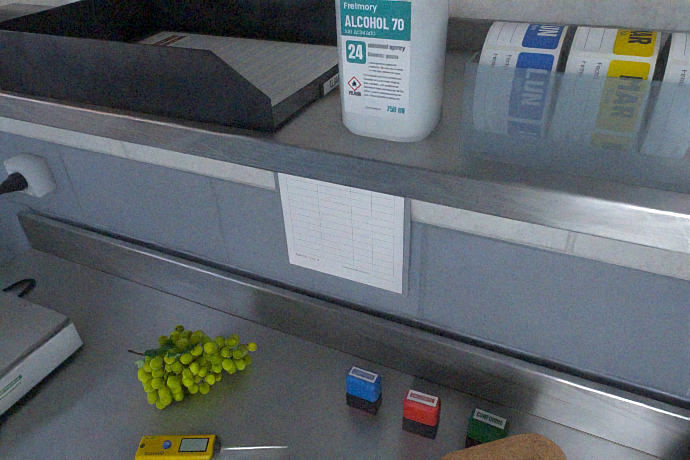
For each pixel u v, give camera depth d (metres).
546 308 0.769
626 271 0.682
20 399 0.920
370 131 0.420
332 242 0.850
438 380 0.901
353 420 0.854
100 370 0.966
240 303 1.038
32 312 0.979
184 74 0.448
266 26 0.675
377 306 0.925
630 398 0.748
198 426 0.858
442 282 0.829
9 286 1.169
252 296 1.007
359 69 0.394
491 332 0.841
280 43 0.651
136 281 1.169
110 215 1.141
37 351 0.921
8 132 1.142
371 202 0.771
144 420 0.873
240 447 0.813
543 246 0.716
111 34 0.679
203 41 0.678
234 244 1.007
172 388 0.870
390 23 0.365
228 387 0.921
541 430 0.824
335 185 0.783
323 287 0.961
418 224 0.789
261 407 0.883
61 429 0.866
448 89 0.510
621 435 0.786
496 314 0.816
